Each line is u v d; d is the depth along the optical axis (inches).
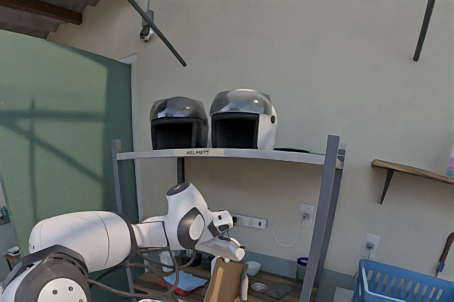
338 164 28.15
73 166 42.26
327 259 48.57
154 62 41.73
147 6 34.20
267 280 52.28
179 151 30.88
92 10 38.36
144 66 42.98
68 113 36.52
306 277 31.90
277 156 26.11
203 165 50.28
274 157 26.31
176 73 41.54
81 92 36.90
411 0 19.49
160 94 45.38
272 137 31.87
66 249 12.38
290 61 32.87
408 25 22.02
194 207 23.79
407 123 30.38
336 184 39.72
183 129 41.07
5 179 30.60
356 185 39.35
